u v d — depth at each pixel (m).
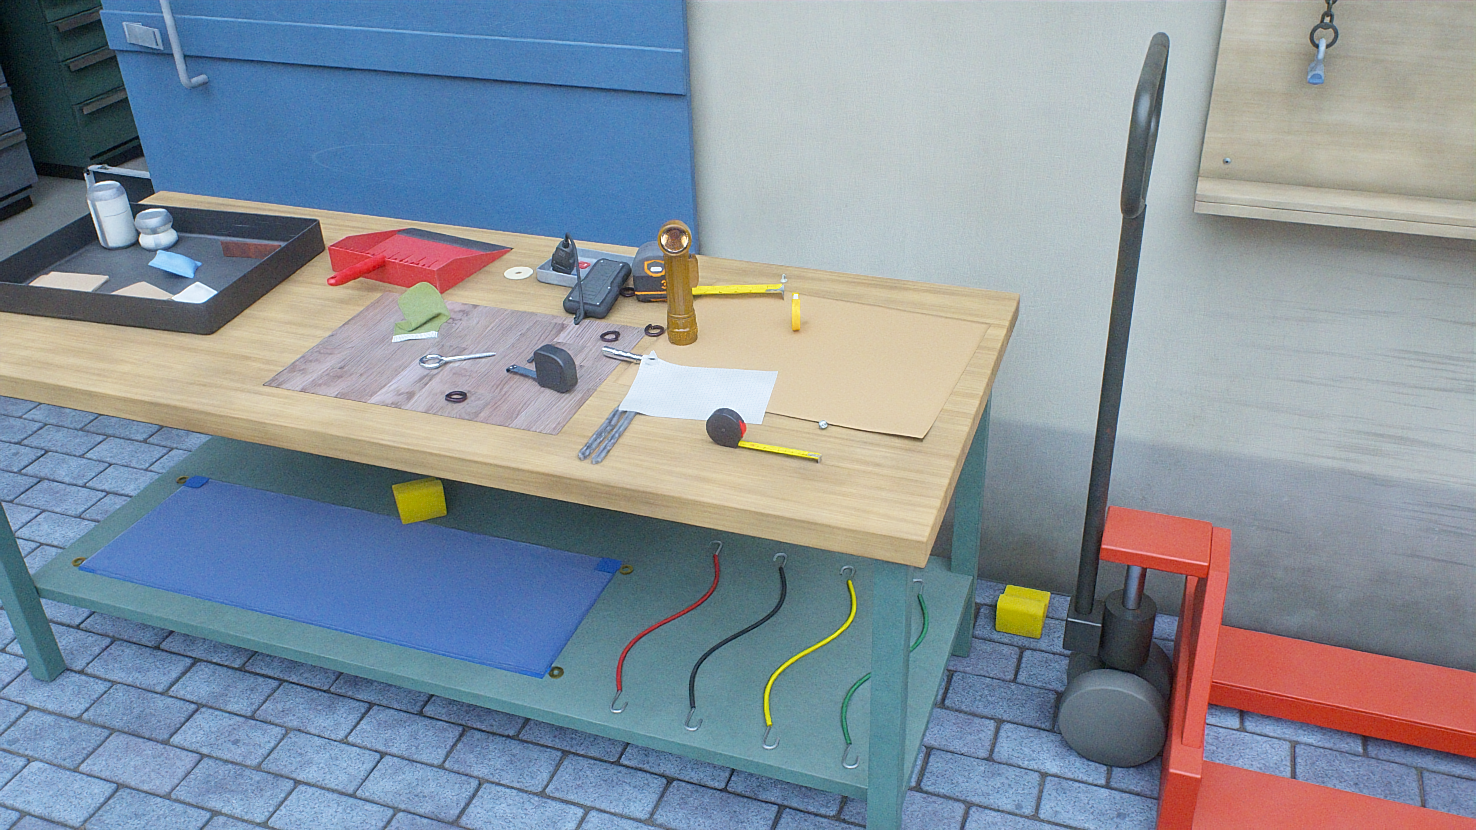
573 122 2.434
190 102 2.720
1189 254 2.209
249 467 2.780
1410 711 2.218
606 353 1.994
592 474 1.723
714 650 2.227
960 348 1.992
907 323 2.068
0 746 2.371
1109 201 2.210
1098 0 2.054
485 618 2.318
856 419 1.819
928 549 1.605
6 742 2.377
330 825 2.185
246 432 1.894
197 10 2.596
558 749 2.324
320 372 1.986
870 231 2.389
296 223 2.385
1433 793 2.174
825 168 2.357
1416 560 2.350
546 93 2.423
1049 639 2.531
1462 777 2.208
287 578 2.435
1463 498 2.262
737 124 2.372
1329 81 1.982
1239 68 2.016
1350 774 2.213
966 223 2.318
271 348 2.062
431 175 2.605
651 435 1.803
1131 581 2.115
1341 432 2.277
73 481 3.122
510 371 1.971
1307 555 2.419
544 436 1.809
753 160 2.398
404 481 2.715
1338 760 2.241
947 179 2.289
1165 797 1.999
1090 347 2.357
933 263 2.379
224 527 2.583
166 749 2.347
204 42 2.614
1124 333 1.904
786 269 2.260
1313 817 2.028
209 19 2.582
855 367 1.951
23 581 2.410
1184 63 2.058
